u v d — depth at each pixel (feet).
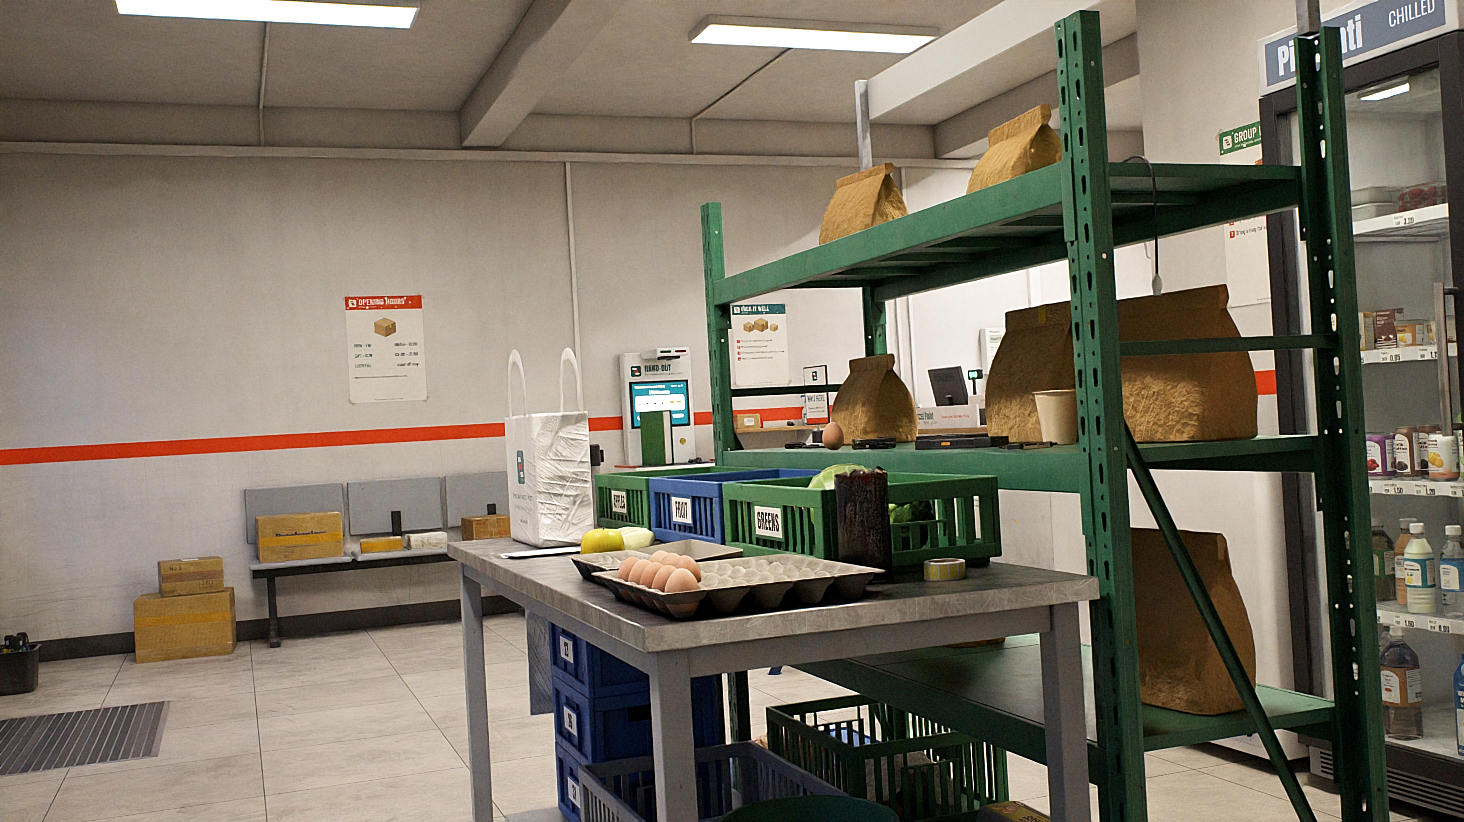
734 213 26.890
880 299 10.609
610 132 26.024
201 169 23.373
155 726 16.458
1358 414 6.248
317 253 24.018
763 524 6.773
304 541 22.576
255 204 23.671
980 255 9.271
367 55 21.007
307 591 23.781
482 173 25.115
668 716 5.113
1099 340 5.748
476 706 9.474
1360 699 6.365
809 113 26.767
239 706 17.457
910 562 6.255
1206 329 6.384
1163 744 6.046
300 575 23.747
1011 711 6.673
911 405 9.674
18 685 19.311
